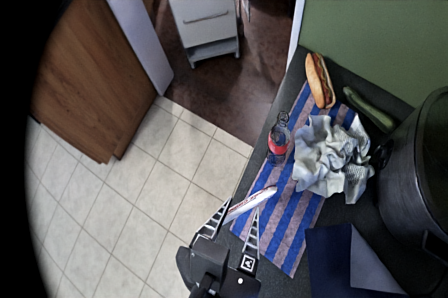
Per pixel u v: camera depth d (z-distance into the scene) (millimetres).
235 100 1679
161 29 1866
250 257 329
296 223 530
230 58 1787
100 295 1266
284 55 1810
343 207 548
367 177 554
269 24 1903
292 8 1879
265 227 525
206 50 1663
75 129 1084
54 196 1426
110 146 1384
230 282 294
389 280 475
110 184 1470
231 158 1548
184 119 1623
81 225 1382
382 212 516
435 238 384
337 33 598
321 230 529
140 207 1434
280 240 518
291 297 488
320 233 527
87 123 1152
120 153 1498
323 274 502
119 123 1398
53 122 937
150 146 1556
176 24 1357
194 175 1506
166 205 1444
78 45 939
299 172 537
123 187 1467
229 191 1482
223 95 1688
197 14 1350
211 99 1675
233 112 1649
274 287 494
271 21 1914
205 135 1591
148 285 1302
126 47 1239
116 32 1132
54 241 1337
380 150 527
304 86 639
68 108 1002
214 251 244
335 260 511
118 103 1332
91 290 1270
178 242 1382
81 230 1372
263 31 1878
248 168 570
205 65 1762
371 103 636
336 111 619
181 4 1262
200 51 1659
